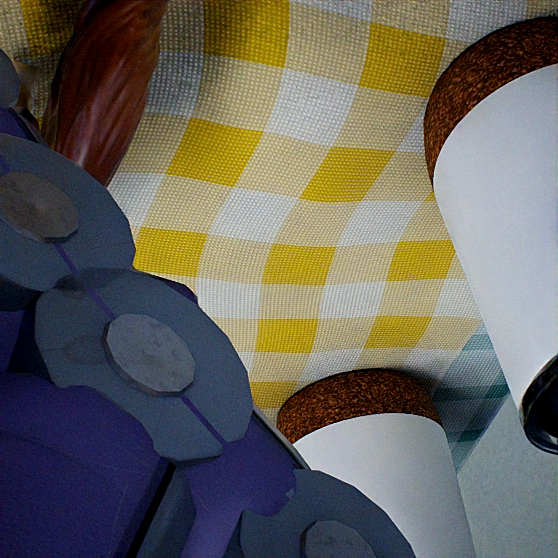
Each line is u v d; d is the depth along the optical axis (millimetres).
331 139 320
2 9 261
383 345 428
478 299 277
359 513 83
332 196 342
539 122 262
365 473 405
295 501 79
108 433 70
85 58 186
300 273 376
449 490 413
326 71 298
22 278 78
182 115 303
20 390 71
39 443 67
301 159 325
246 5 273
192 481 75
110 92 181
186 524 72
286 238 358
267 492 77
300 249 364
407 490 400
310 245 363
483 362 456
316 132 316
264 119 309
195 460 75
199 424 78
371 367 441
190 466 75
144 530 67
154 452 73
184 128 308
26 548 59
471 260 276
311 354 423
